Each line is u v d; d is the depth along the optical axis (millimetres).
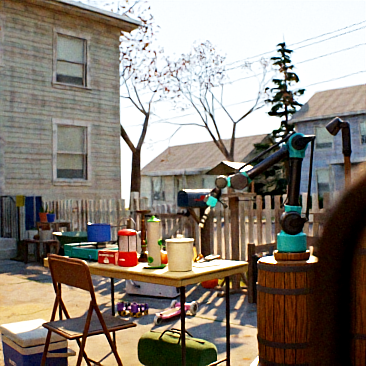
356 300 2237
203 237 5987
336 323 286
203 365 2657
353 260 289
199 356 2638
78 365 2136
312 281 299
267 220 5506
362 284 2222
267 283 2450
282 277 2394
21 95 10349
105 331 2212
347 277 288
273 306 2415
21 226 10242
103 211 7704
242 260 5757
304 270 2374
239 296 5144
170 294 5081
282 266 2395
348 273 288
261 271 2505
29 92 10495
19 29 10325
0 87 9978
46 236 7887
